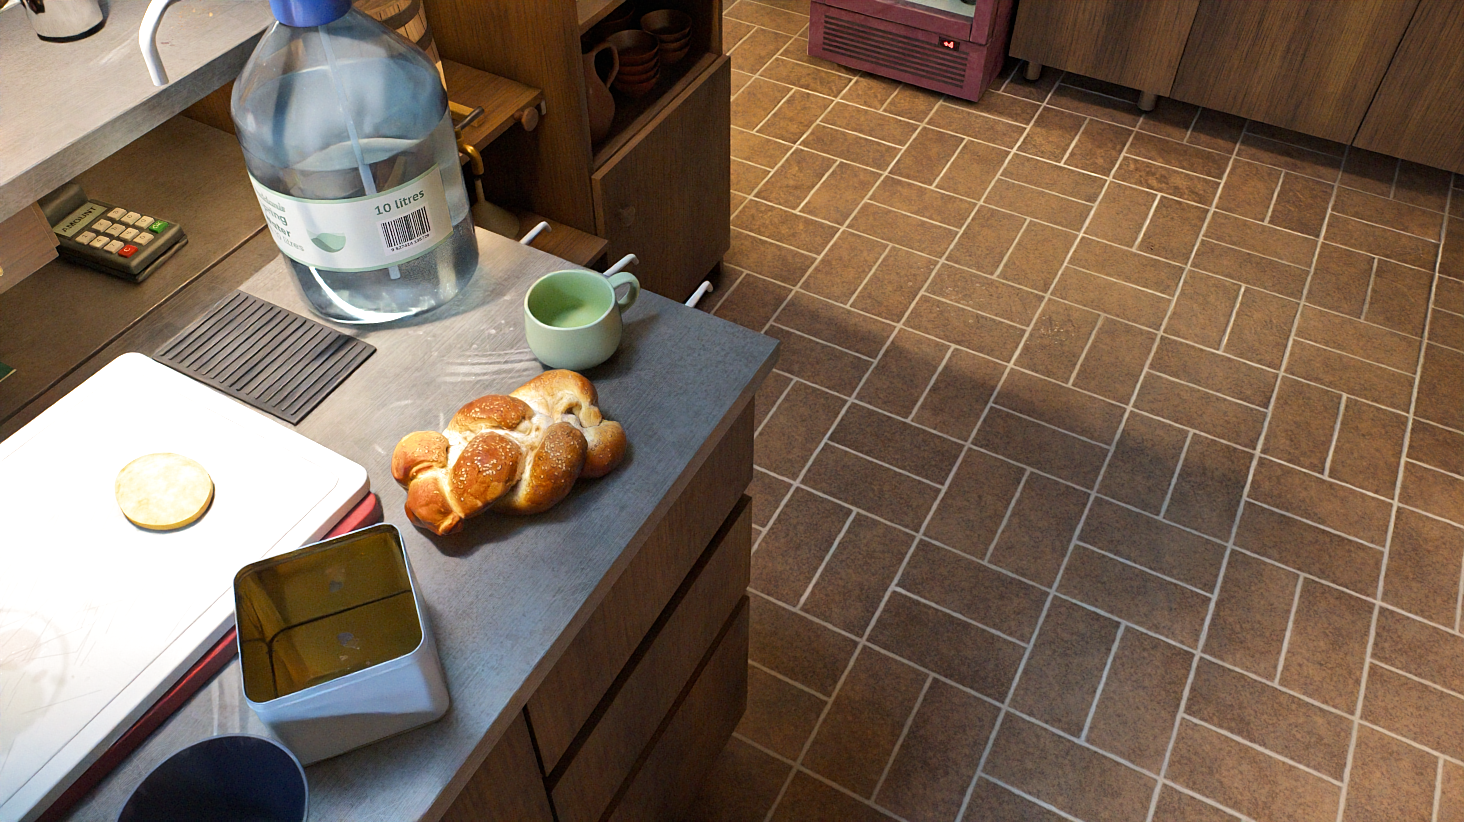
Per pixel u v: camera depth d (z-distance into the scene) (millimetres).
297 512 987
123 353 1175
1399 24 2636
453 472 988
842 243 2759
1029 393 2409
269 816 821
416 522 1005
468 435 1031
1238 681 1936
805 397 2399
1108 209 2857
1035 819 1769
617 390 1140
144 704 867
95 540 966
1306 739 1863
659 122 2085
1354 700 1912
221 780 802
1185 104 3196
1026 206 2865
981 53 3038
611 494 1048
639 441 1093
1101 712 1895
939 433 2329
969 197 2890
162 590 931
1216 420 2356
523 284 1253
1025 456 2287
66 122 1027
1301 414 2369
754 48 3405
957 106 3186
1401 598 2054
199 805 799
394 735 878
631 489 1052
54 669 880
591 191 1992
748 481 1342
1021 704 1905
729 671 1594
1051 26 3057
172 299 1234
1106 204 2871
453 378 1151
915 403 2388
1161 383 2431
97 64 1097
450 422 1045
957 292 2635
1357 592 2062
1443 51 2628
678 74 2194
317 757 860
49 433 1050
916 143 3058
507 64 1882
